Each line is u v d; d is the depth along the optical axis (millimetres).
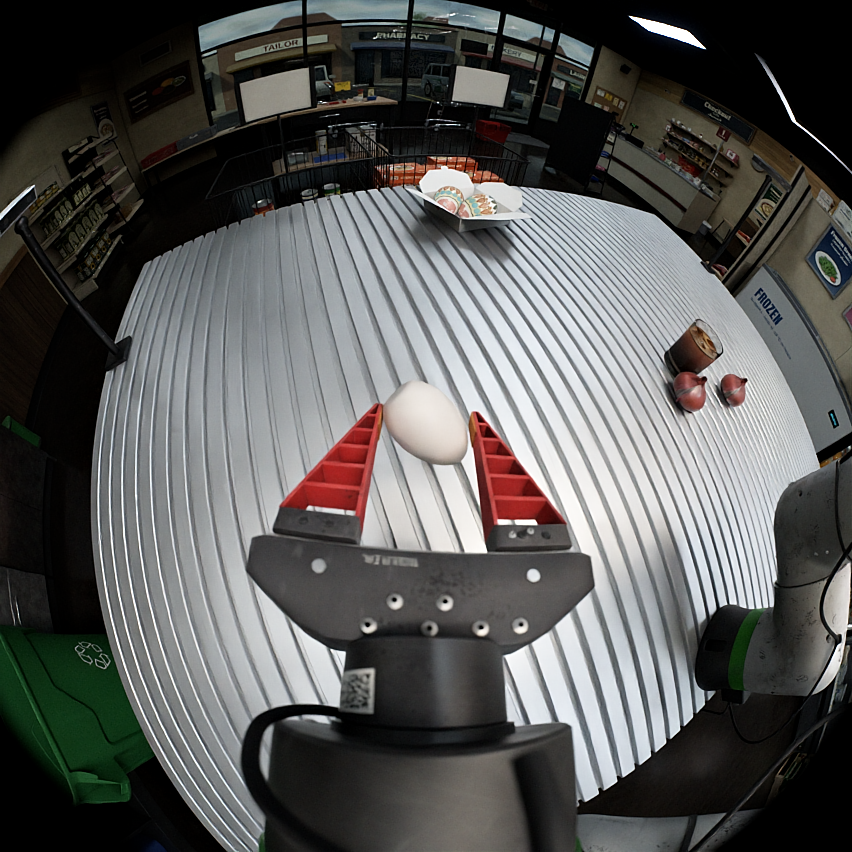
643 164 2535
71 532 871
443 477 354
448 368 413
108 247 1647
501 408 395
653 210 2905
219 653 248
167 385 375
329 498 153
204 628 257
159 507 306
